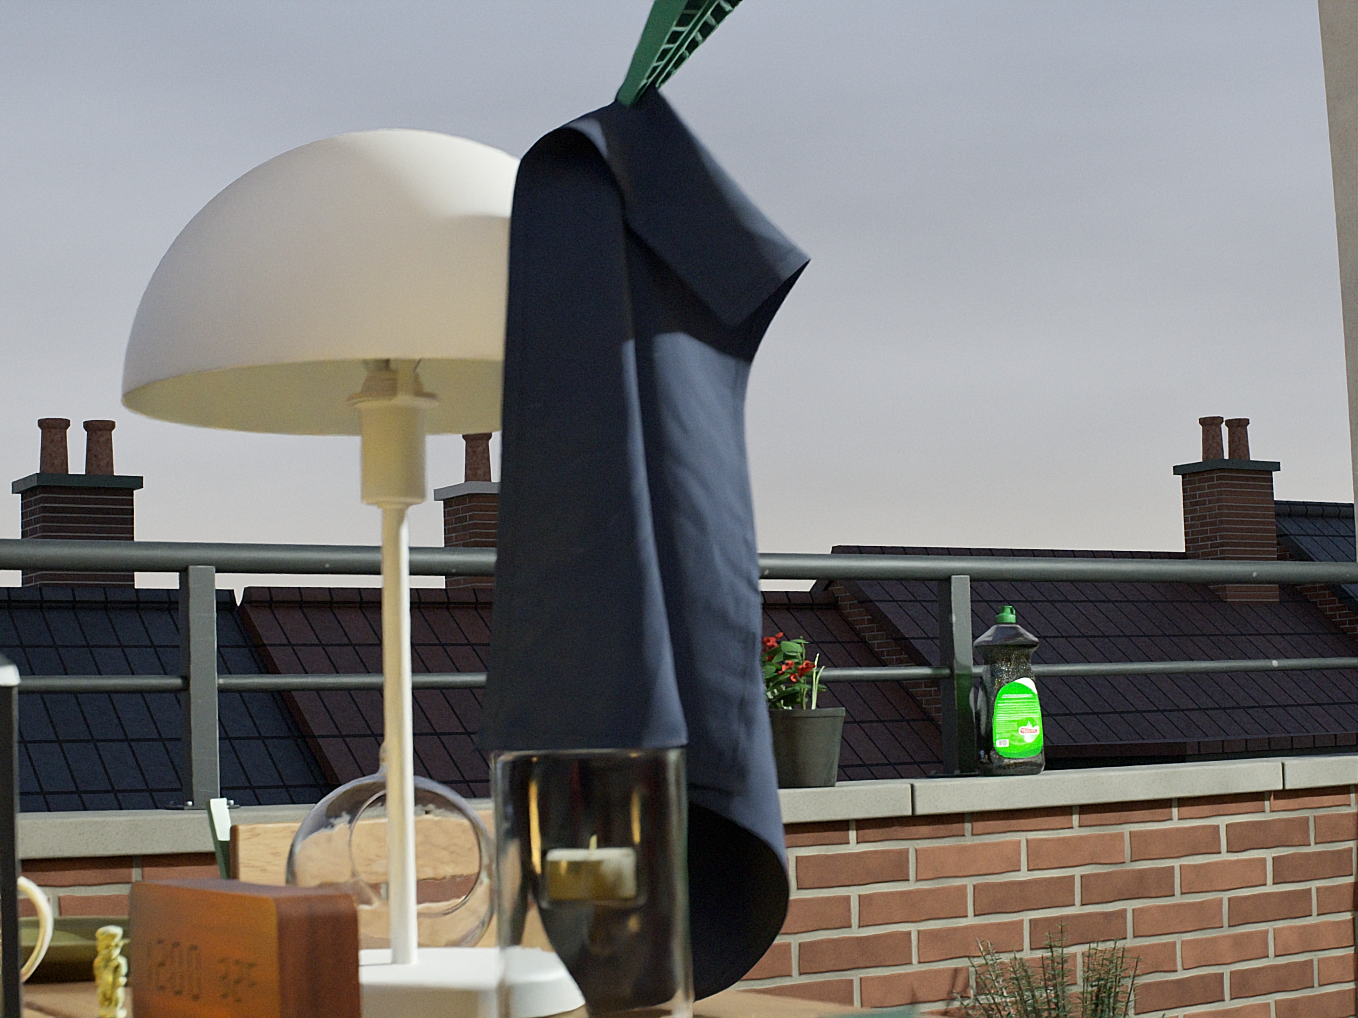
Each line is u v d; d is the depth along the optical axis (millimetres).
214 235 1060
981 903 3645
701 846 1095
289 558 3251
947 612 3874
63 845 2860
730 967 1091
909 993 3556
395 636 1125
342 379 1262
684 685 1030
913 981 3562
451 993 1037
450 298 1023
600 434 1014
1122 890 3804
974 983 3624
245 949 879
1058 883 3732
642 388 1045
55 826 2857
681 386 1059
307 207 1043
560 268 1041
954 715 3852
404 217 1037
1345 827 4101
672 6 1049
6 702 812
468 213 1048
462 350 1020
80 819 2876
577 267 1040
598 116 1060
